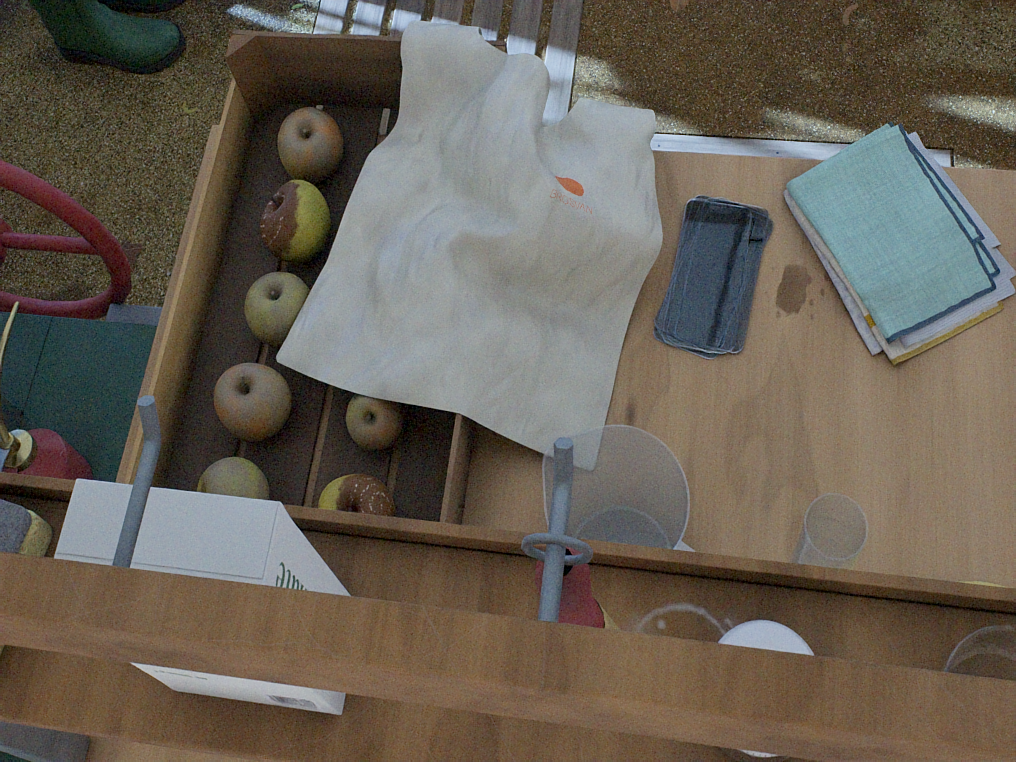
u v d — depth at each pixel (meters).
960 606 0.651
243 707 0.675
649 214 1.041
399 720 0.662
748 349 1.055
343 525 0.698
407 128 1.130
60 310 1.482
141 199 2.269
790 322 1.061
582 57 2.280
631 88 2.236
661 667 0.387
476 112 1.068
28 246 1.336
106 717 0.683
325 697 0.635
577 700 0.396
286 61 1.165
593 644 0.393
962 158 2.088
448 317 1.006
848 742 0.387
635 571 0.680
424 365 0.994
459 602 0.685
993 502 0.973
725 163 1.137
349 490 0.972
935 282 1.045
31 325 1.396
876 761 0.408
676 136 2.180
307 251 1.106
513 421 1.018
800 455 1.009
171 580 0.420
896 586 0.642
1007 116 2.112
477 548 0.697
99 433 1.327
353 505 0.976
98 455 1.315
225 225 1.160
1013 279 1.052
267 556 0.529
